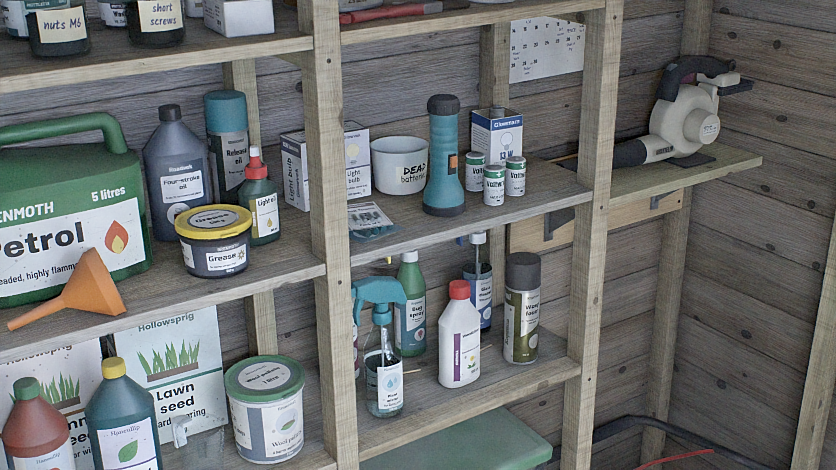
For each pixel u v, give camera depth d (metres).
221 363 1.530
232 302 1.656
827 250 1.924
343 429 1.460
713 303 2.214
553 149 1.963
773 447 2.162
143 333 1.442
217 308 1.644
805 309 2.002
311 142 1.292
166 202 1.392
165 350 1.471
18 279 1.215
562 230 1.974
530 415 2.201
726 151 1.969
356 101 1.662
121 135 1.293
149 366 1.466
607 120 1.558
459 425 1.866
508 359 1.745
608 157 1.588
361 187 1.575
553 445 2.284
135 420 1.322
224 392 1.552
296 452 1.492
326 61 1.235
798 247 1.981
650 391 2.410
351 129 1.541
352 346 1.416
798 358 2.046
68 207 1.219
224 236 1.259
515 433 1.838
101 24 1.304
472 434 1.837
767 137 1.983
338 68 1.248
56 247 1.228
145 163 1.377
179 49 1.146
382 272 1.819
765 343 2.113
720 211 2.134
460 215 1.500
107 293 1.161
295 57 1.289
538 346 1.798
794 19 1.866
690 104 1.857
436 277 1.900
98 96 1.411
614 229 2.150
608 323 2.248
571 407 1.788
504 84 1.776
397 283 1.519
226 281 1.291
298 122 1.612
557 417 2.258
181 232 1.271
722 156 1.940
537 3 1.414
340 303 1.377
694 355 2.304
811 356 1.962
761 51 1.947
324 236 1.326
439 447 1.800
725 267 2.159
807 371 2.034
